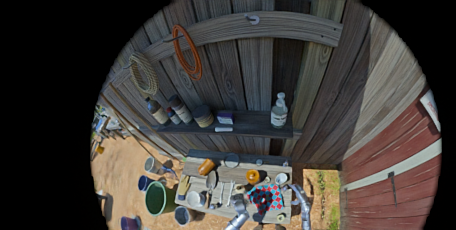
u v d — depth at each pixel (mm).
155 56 262
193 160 957
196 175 892
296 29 231
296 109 602
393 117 641
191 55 332
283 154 1154
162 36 215
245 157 971
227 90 519
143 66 242
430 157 294
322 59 333
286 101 758
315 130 1015
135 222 1147
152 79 312
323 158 1575
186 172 902
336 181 1633
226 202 799
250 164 942
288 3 232
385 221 610
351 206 1201
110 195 1301
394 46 218
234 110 642
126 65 229
